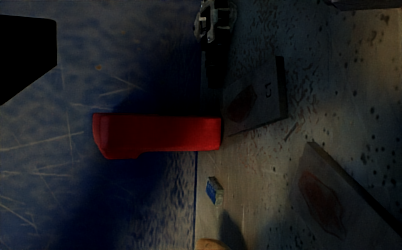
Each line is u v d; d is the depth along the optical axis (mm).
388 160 216
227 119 404
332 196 247
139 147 390
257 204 358
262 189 349
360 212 224
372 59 228
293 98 304
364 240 221
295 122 301
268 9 343
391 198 214
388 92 216
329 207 250
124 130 384
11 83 79
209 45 414
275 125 329
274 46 332
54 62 85
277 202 325
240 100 374
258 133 357
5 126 449
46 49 81
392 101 214
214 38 399
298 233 296
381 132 221
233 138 409
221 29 404
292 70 306
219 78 415
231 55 416
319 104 274
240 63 395
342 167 251
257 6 362
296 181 285
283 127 318
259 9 358
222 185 435
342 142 251
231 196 412
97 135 389
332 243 247
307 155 273
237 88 382
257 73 343
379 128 222
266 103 328
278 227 323
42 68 83
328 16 266
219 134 423
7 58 75
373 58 227
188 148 413
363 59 235
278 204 324
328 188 250
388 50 217
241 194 389
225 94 409
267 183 341
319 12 275
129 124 385
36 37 78
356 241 227
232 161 410
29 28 75
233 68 411
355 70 241
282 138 319
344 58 250
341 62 253
